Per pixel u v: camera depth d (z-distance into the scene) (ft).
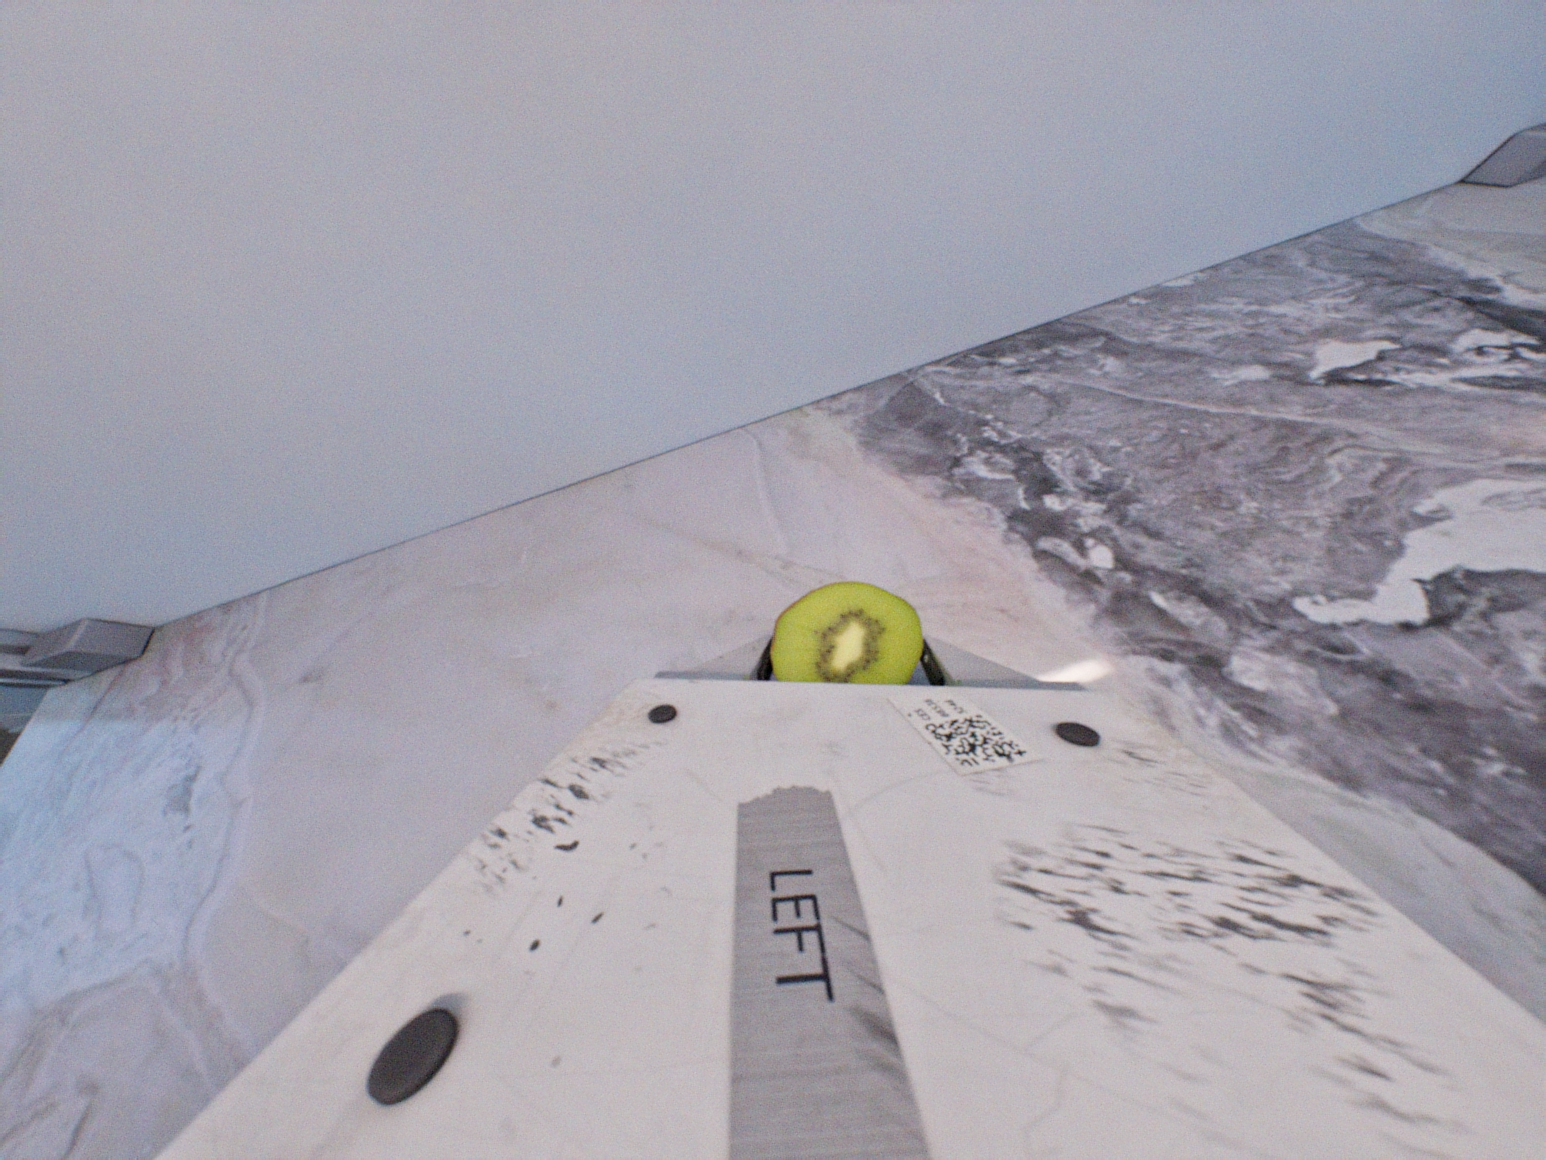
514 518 0.828
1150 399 0.705
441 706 0.612
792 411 0.864
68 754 0.688
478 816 0.513
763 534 0.689
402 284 0.483
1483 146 0.833
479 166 0.420
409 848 0.506
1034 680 0.333
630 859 0.173
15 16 0.288
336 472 0.665
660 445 0.837
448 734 0.584
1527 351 0.624
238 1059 0.420
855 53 0.434
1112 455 0.652
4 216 0.357
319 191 0.401
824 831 0.178
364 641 0.713
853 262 0.631
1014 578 0.565
